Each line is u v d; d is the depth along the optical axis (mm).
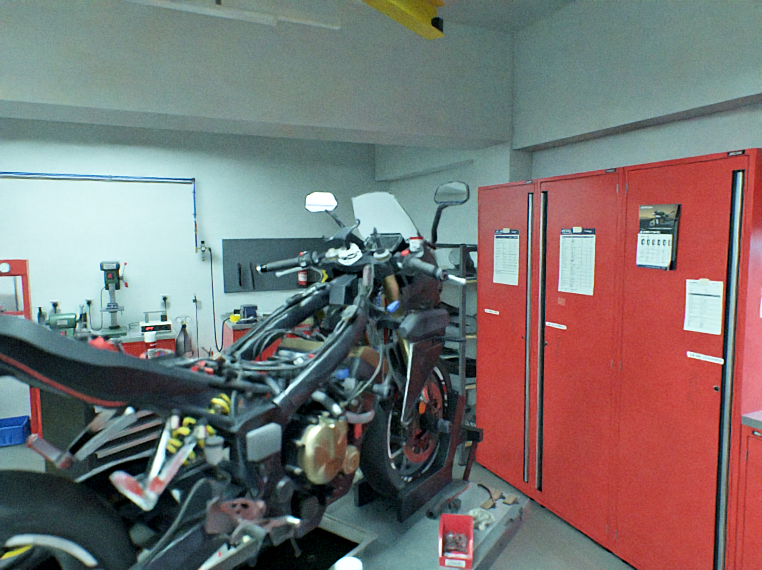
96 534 1004
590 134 3235
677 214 2357
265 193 5479
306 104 3160
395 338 6133
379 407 1846
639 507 2627
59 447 2803
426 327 1765
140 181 4984
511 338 3458
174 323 5212
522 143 3705
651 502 2564
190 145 5141
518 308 3380
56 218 4730
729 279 2193
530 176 3903
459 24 3549
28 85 2586
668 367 2443
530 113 3618
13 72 2557
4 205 4565
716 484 2274
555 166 3690
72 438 2713
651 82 2780
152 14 2783
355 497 1989
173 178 5032
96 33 2685
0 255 4582
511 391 3485
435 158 4771
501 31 3695
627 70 2908
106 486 1240
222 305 5390
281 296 5639
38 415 4295
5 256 4598
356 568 1317
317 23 2433
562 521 3159
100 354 961
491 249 3606
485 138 3710
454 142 3821
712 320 2246
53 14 2605
